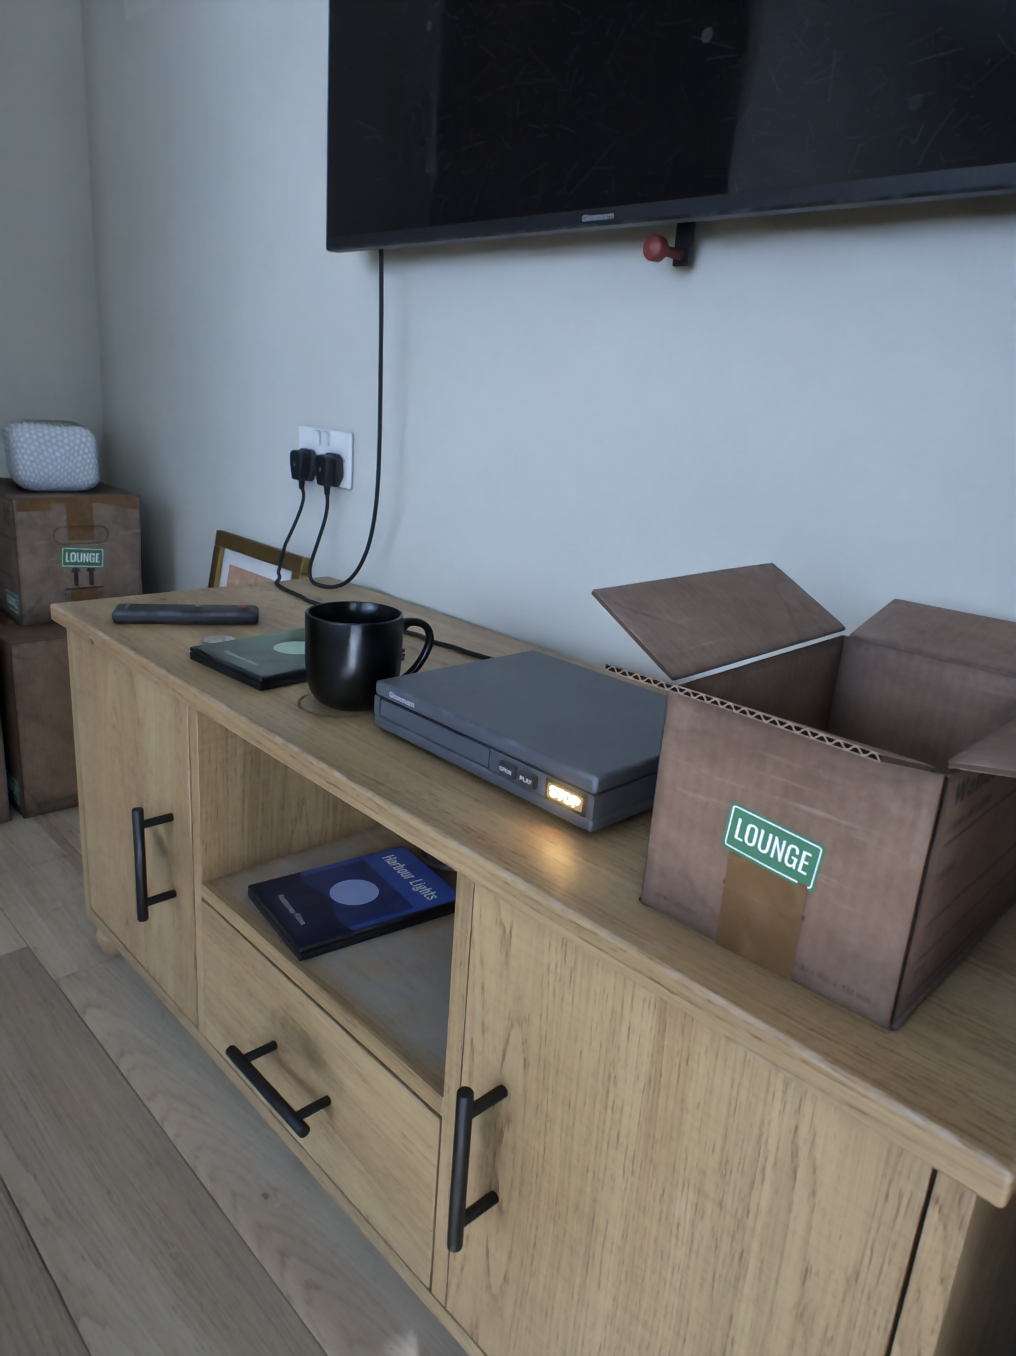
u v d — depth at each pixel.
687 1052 0.532
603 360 1.032
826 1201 0.479
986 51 0.642
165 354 1.801
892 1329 0.465
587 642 1.114
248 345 1.573
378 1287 0.856
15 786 1.680
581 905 0.573
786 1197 0.497
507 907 0.630
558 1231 0.643
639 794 0.685
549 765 0.674
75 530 1.693
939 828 0.446
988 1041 0.474
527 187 0.960
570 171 0.917
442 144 1.041
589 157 0.898
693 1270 0.555
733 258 0.899
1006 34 0.632
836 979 0.492
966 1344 0.513
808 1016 0.484
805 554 0.892
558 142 0.922
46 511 1.655
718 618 0.614
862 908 0.475
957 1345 0.492
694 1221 0.548
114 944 1.243
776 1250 0.507
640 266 0.978
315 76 1.329
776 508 0.906
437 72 1.029
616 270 1.001
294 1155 0.995
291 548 1.572
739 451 0.926
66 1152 0.978
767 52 0.754
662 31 0.820
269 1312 0.827
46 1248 0.871
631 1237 0.590
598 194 0.897
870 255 0.805
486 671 0.866
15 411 1.944
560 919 0.573
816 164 0.739
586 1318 0.636
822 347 0.848
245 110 1.472
